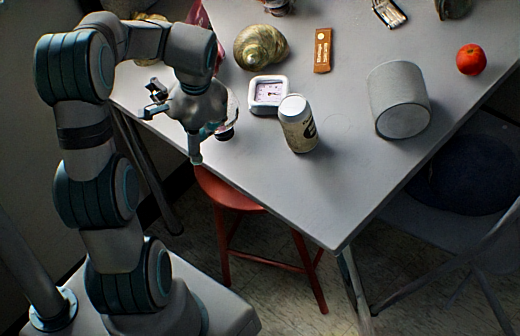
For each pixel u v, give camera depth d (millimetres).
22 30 2622
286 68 2542
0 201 2834
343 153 2381
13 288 3023
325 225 2290
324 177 2356
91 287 1839
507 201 2553
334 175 2354
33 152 2835
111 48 1772
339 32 2571
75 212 1727
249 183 2385
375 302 3027
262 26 2527
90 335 2051
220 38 2631
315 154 2394
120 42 1809
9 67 2647
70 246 3108
